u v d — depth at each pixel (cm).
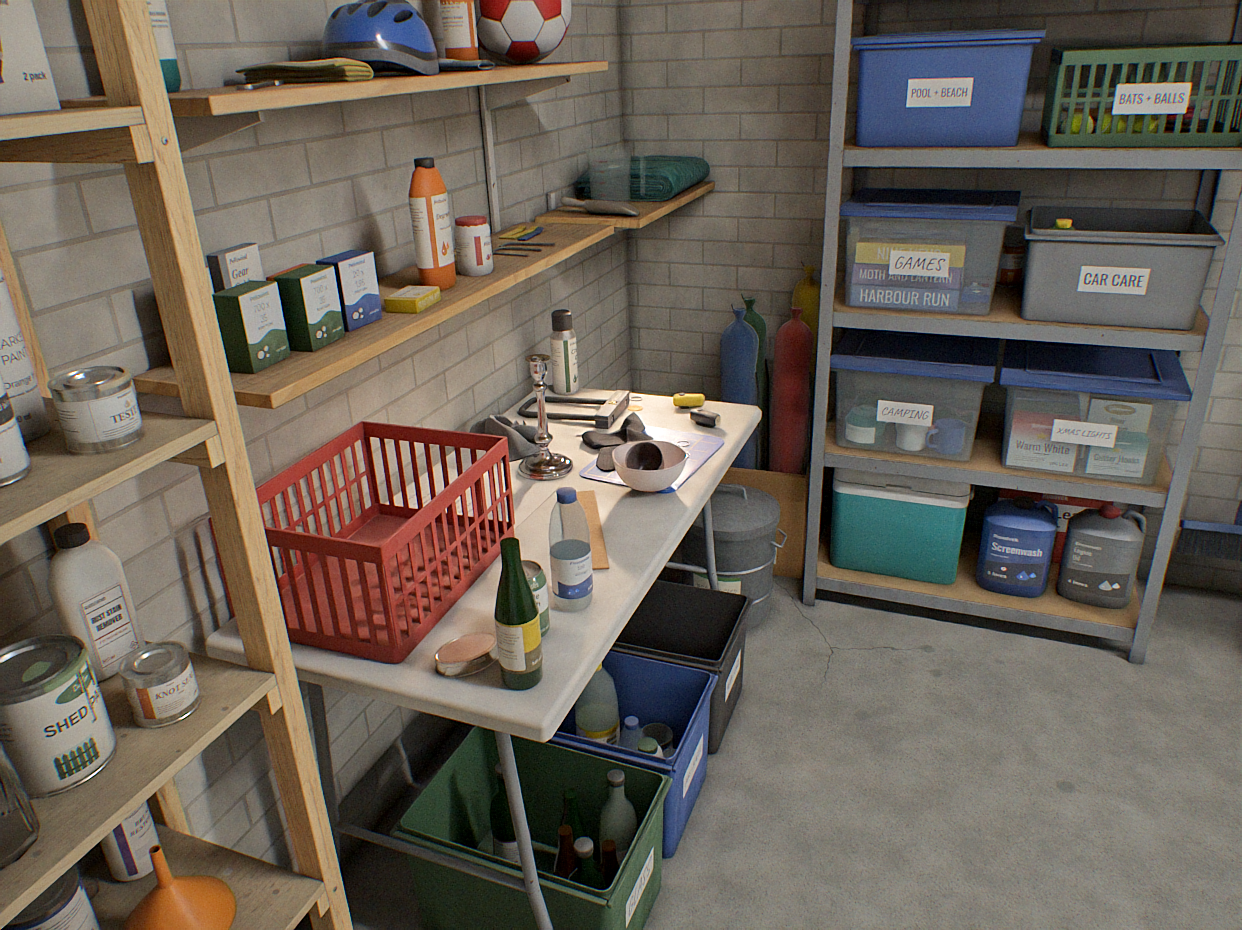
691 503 177.7
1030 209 251.2
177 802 140.9
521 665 125.8
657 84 275.6
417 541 166.9
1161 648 249.1
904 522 259.9
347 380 174.4
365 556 127.5
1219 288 202.3
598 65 199.6
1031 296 220.4
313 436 167.3
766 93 264.9
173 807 140.3
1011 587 255.8
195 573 145.0
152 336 132.0
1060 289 217.2
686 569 239.1
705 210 285.4
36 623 120.6
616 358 303.5
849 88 256.2
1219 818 195.6
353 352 133.9
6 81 80.3
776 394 274.4
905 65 211.6
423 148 188.0
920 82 211.9
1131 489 226.9
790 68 259.9
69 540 107.4
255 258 139.9
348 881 189.8
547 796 190.1
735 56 264.1
